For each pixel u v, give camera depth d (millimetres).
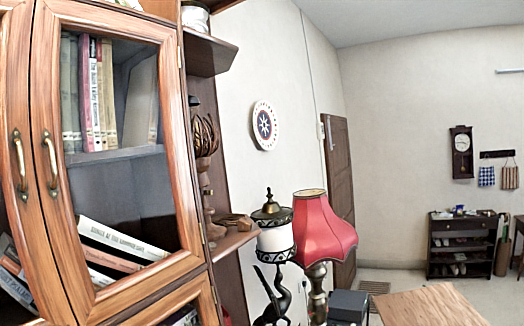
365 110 3189
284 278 1486
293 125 1725
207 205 744
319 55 2461
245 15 1274
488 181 2440
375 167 3229
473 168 2477
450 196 2756
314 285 1226
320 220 1115
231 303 1022
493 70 2246
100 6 356
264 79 1413
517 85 2105
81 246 332
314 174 2033
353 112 3275
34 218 270
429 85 2715
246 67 1256
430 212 2885
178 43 526
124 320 374
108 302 353
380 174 3206
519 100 2122
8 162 241
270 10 1550
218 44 657
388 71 2951
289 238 919
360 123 3250
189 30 553
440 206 2837
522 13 1667
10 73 238
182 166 531
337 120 2703
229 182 1091
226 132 1092
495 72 2226
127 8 405
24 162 245
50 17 279
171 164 509
